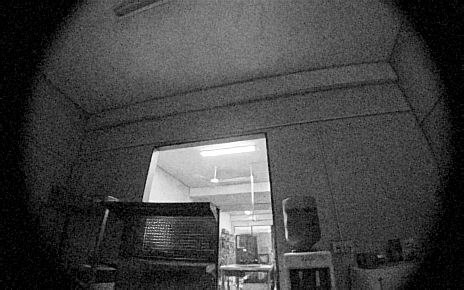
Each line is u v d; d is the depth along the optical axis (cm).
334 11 169.7
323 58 218.5
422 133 170.7
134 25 181.4
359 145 182.3
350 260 139.6
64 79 234.9
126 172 234.7
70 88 250.6
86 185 241.4
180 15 175.9
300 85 226.3
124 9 162.3
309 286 117.3
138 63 223.1
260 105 235.5
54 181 234.4
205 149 414.5
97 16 167.7
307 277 120.2
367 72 213.2
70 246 198.7
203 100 252.5
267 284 260.9
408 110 185.0
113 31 184.7
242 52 214.1
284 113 221.4
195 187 648.0
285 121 215.8
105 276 176.3
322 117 207.2
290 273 123.9
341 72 221.9
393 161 166.7
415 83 172.2
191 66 230.1
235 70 236.0
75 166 265.1
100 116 294.8
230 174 544.9
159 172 493.5
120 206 159.6
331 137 193.6
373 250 138.4
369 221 149.3
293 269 124.7
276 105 229.7
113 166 245.1
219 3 167.1
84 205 168.7
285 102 228.7
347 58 216.5
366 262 111.9
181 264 128.8
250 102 241.6
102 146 269.7
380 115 191.6
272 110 227.5
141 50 207.8
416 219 139.0
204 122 243.6
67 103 265.0
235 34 195.0
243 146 400.6
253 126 222.8
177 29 188.5
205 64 227.9
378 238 141.4
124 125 279.2
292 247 155.0
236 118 234.5
